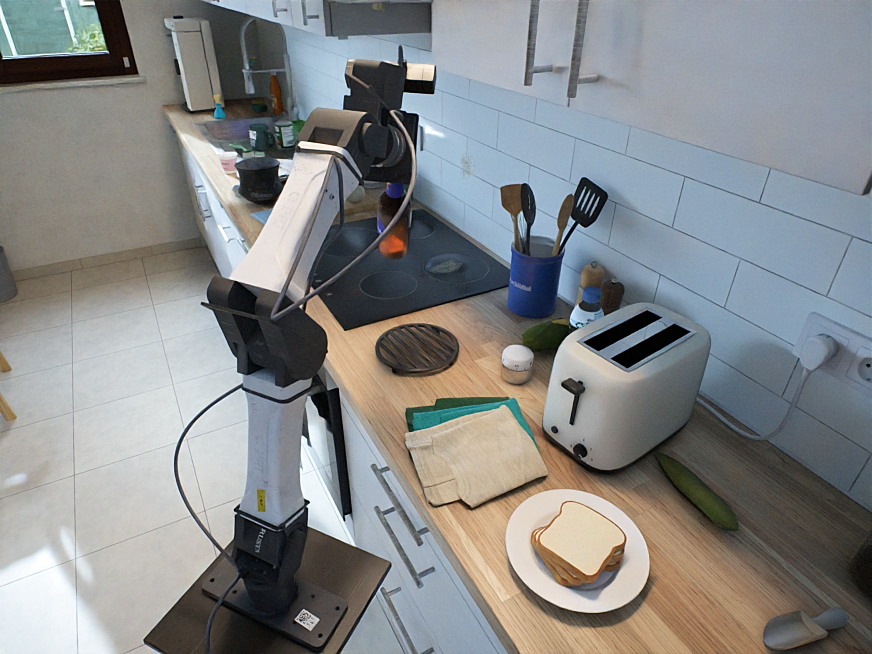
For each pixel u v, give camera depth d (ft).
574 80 2.303
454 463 3.024
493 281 4.852
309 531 2.815
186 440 7.368
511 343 4.094
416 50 5.728
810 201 2.746
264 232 1.944
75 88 9.953
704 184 3.237
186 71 9.759
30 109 9.782
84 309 10.096
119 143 10.695
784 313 3.011
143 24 9.991
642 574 2.477
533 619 2.362
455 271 5.000
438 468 3.010
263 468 2.155
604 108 2.375
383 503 4.094
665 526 2.766
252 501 2.224
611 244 4.015
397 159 2.533
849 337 2.717
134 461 7.044
